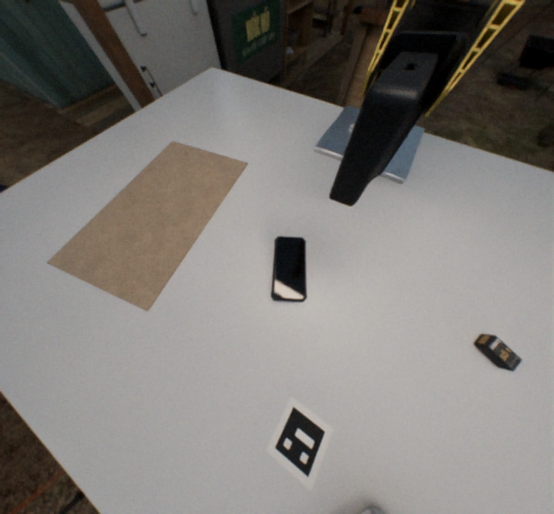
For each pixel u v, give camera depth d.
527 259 0.354
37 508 0.693
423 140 0.517
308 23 2.122
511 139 1.730
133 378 0.264
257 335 0.291
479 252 0.360
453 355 0.281
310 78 2.240
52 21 1.606
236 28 1.342
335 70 2.342
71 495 0.709
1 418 0.808
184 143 0.502
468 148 0.502
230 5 1.227
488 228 0.385
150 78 1.086
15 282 0.326
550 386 0.264
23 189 0.424
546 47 2.035
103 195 0.417
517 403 0.255
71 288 0.322
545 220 0.396
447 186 0.438
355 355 0.280
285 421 0.244
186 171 0.450
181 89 0.633
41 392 0.256
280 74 2.090
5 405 0.828
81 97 1.975
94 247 0.355
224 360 0.275
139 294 0.315
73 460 0.227
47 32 1.610
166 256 0.348
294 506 0.211
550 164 1.578
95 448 0.232
